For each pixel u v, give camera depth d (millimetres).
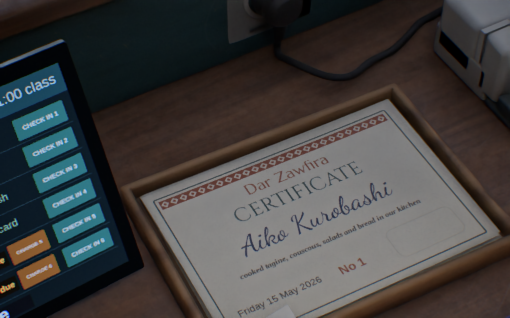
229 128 875
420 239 786
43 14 779
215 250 779
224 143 865
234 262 772
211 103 893
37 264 722
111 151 860
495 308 765
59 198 716
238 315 743
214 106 891
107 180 730
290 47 935
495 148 860
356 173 826
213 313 744
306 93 900
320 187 817
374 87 904
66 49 690
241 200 809
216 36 896
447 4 882
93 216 732
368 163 833
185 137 869
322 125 860
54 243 724
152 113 886
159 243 777
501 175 843
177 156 856
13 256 712
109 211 738
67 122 705
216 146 863
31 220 712
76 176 718
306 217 799
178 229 790
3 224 703
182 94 900
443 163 840
